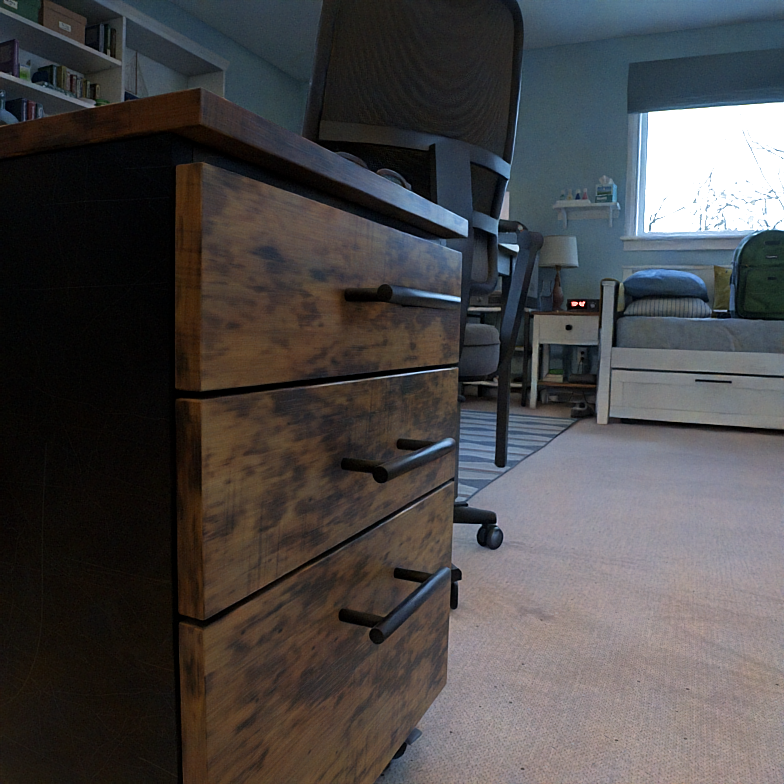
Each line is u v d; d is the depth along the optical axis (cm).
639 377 339.2
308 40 447.6
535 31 423.8
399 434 55.8
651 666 92.7
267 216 37.0
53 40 294.2
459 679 88.6
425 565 63.4
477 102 111.4
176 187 32.6
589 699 84.0
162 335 33.4
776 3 367.8
